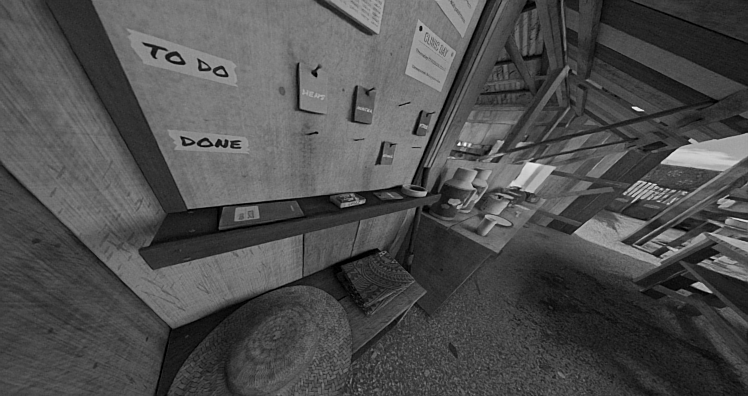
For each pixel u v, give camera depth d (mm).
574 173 2232
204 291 406
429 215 836
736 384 849
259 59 234
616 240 2497
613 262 1847
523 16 1762
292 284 576
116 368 257
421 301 967
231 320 445
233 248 241
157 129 217
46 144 185
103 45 162
